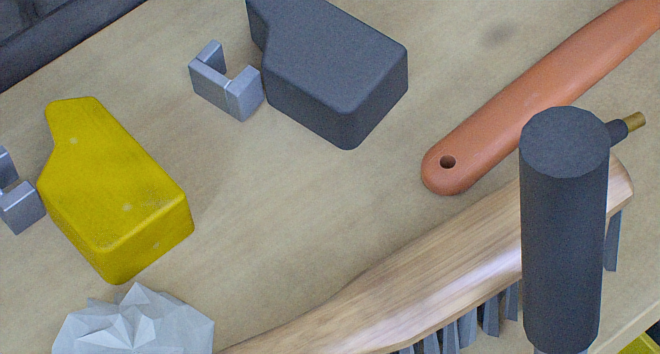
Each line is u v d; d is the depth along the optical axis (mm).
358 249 697
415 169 718
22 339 683
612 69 735
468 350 667
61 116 702
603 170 486
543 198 492
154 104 746
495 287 616
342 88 701
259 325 680
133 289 667
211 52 724
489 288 615
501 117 713
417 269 617
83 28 769
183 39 766
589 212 498
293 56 712
